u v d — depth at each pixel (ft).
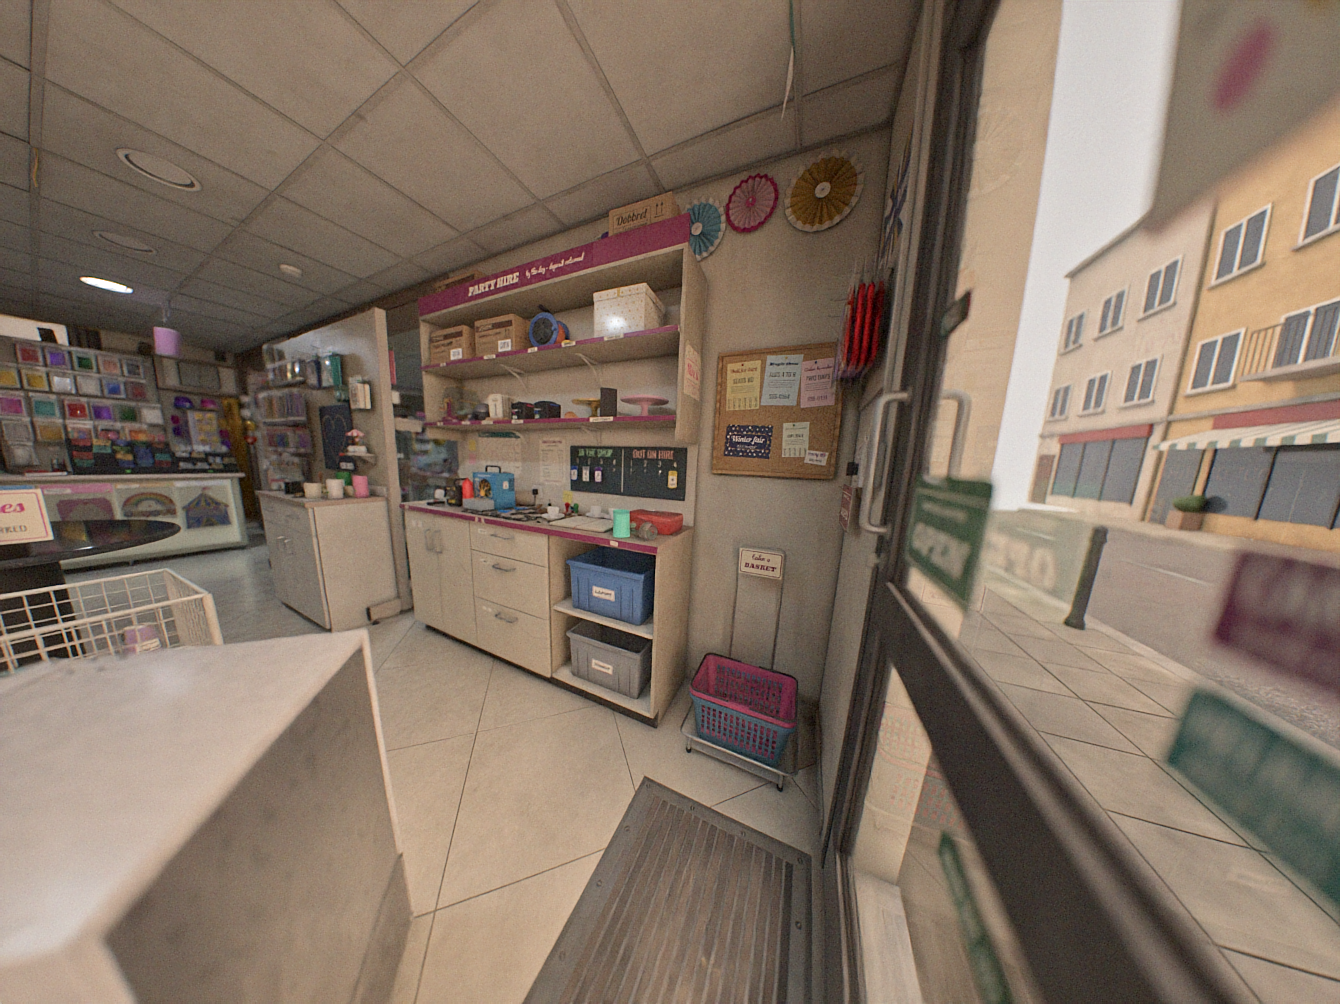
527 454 6.537
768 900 2.708
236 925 1.041
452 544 5.788
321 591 6.174
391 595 7.298
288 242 5.986
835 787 2.891
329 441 7.824
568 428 5.891
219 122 3.661
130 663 1.563
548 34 2.879
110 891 0.728
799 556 4.609
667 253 3.989
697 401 4.758
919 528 1.550
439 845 3.020
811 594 4.604
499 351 5.440
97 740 1.130
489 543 5.326
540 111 3.586
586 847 3.082
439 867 2.846
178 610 3.419
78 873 0.751
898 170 3.035
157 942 0.804
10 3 2.440
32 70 2.957
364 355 6.734
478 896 2.663
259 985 1.094
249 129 3.764
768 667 5.018
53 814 0.872
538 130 3.810
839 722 3.126
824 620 4.571
